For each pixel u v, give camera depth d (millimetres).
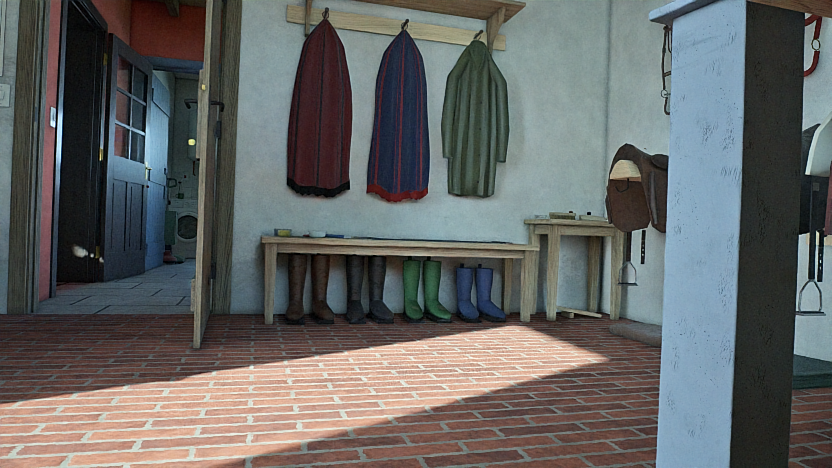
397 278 3445
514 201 3657
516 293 3669
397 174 3317
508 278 3555
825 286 2307
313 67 3200
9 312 2856
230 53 3145
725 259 595
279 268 3248
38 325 2600
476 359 2262
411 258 3361
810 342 2362
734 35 592
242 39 3175
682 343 644
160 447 1253
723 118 602
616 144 3732
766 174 596
